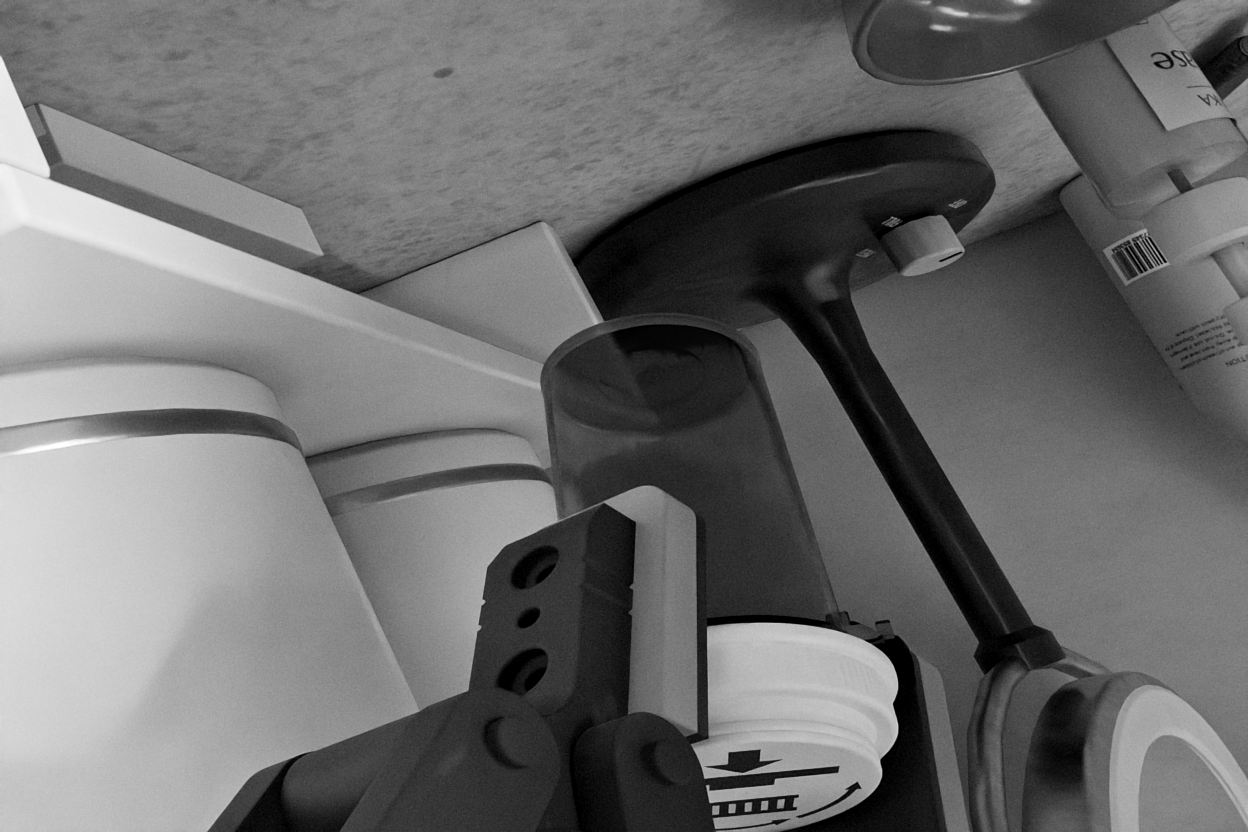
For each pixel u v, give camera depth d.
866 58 0.303
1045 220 0.599
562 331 0.409
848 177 0.420
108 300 0.195
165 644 0.195
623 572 0.155
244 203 0.328
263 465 0.224
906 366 0.605
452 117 0.334
